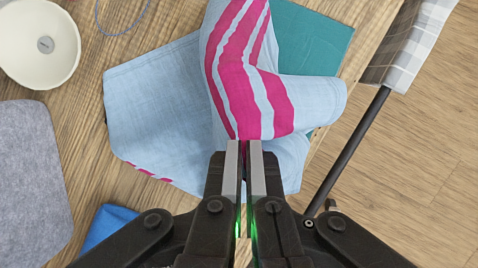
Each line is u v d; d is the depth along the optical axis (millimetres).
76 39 287
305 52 294
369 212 1093
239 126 126
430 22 310
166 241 79
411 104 1033
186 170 286
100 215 304
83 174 321
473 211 1081
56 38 297
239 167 105
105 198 324
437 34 312
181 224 86
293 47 294
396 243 1108
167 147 278
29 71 296
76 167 320
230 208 86
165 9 294
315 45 293
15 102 272
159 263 80
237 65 139
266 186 101
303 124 133
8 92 310
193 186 296
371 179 1075
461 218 1086
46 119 303
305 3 290
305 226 85
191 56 297
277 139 189
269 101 130
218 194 98
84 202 325
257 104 129
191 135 288
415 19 314
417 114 1037
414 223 1094
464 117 1034
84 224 329
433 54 1006
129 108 297
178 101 301
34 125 285
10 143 257
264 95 131
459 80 1016
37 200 279
